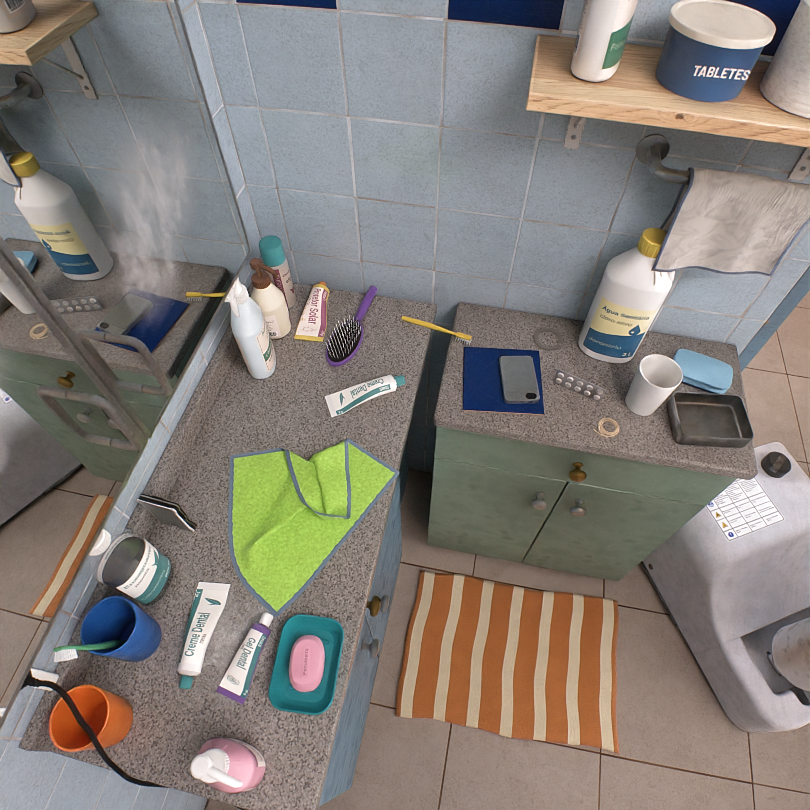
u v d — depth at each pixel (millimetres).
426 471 1841
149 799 1016
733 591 1365
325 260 1125
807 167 764
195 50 772
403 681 1474
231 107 877
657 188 846
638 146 793
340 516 839
